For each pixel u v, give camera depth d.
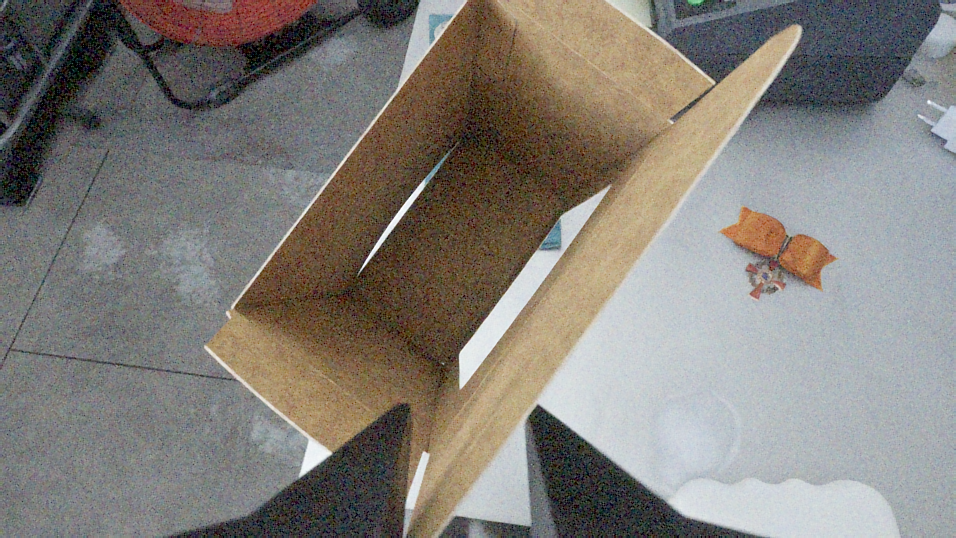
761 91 0.103
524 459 0.521
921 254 0.608
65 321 1.535
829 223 0.624
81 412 1.434
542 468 0.101
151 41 1.961
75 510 1.339
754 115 0.687
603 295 0.105
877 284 0.594
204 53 1.938
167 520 1.330
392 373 0.247
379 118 0.181
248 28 1.826
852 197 0.638
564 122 0.245
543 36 0.187
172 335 1.519
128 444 1.401
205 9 1.780
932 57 0.724
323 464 0.102
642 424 0.534
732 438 0.529
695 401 0.543
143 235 1.645
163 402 1.444
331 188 0.185
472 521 0.496
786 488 0.475
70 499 1.349
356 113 1.831
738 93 0.114
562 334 0.111
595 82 0.191
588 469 0.101
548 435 0.114
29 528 1.322
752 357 0.561
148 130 1.798
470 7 0.189
